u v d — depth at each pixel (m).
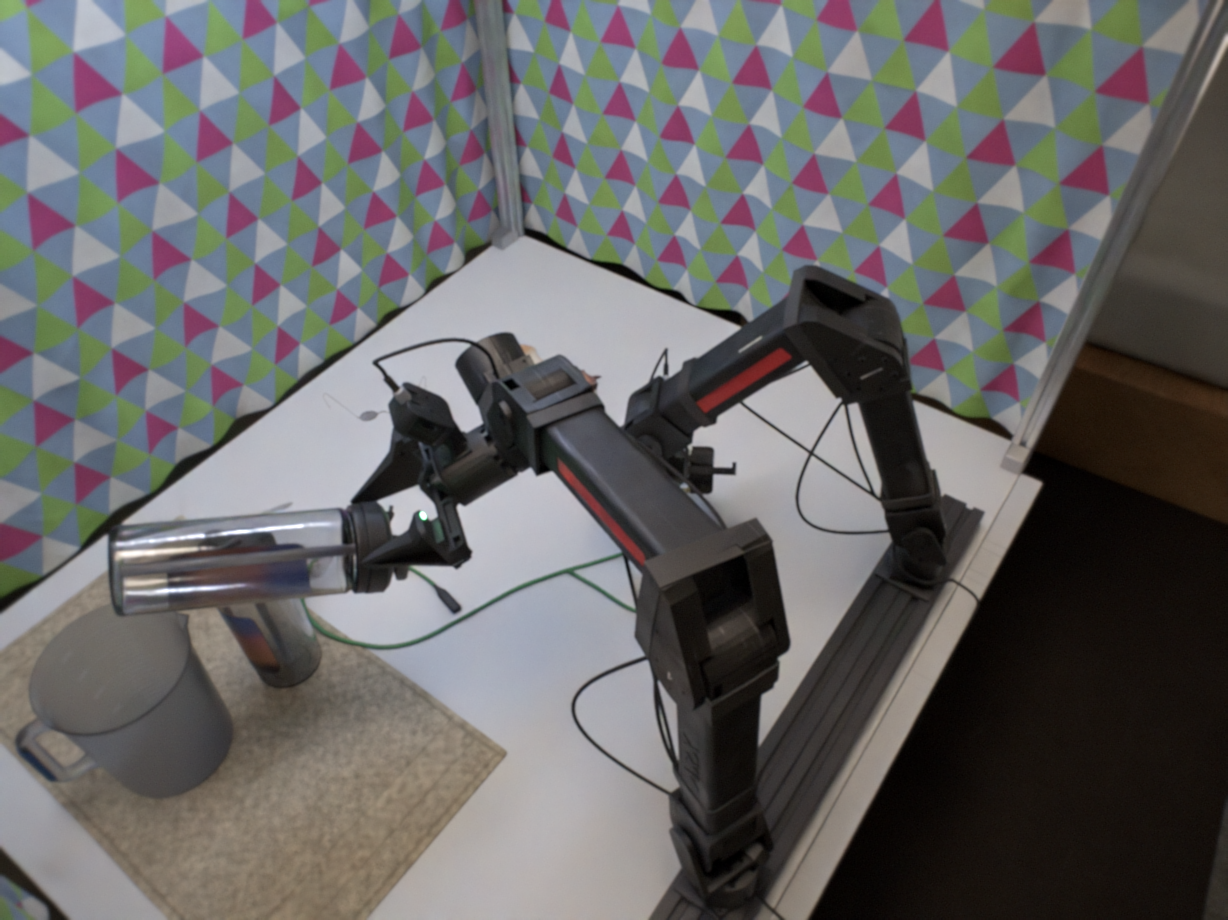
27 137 0.985
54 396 1.140
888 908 1.664
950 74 1.096
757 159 1.345
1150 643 2.011
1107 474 2.299
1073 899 1.669
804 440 1.362
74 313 1.112
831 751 1.004
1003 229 1.188
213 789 1.023
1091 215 1.108
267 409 1.530
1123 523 2.227
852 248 1.331
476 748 1.051
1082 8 0.984
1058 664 1.981
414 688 1.101
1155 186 0.999
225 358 1.333
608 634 1.151
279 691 1.101
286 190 1.284
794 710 1.036
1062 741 1.867
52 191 1.032
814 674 1.065
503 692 1.101
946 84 1.106
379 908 0.943
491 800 1.015
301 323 1.418
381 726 1.070
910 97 1.146
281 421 1.403
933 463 1.329
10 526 1.152
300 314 1.407
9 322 1.054
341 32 1.238
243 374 1.364
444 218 1.563
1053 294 1.201
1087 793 1.796
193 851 0.979
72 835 0.996
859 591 1.140
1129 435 2.196
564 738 1.061
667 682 0.662
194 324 1.270
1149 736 1.871
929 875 1.700
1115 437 2.220
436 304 1.583
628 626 1.158
